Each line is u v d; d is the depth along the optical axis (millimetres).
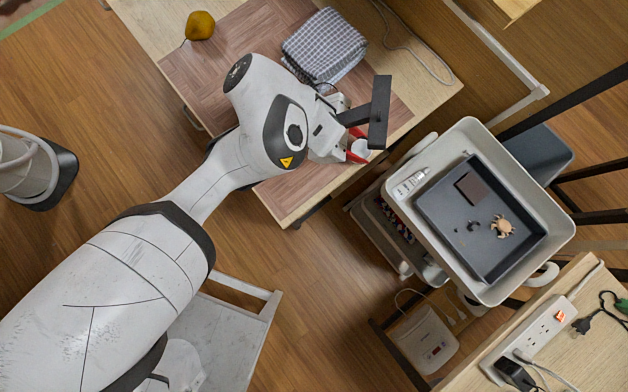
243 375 799
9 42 1561
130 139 1473
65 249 1381
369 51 764
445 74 753
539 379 634
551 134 1114
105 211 1412
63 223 1402
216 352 808
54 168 1334
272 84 412
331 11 705
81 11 1594
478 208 749
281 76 424
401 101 740
